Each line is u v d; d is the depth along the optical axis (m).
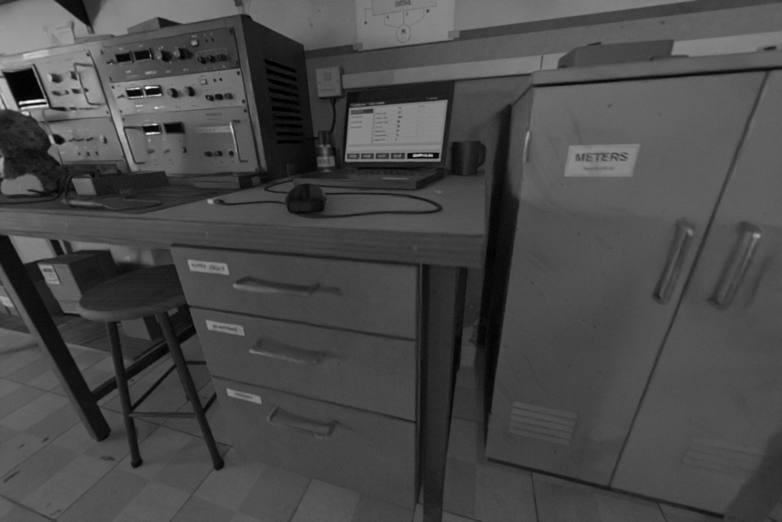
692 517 0.776
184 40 0.819
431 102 0.847
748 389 0.589
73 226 0.554
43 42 1.320
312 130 1.115
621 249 0.561
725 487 0.680
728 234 0.507
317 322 0.509
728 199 0.490
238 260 0.508
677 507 0.796
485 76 0.887
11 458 0.988
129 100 0.942
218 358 0.625
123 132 0.953
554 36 0.832
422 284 0.460
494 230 1.073
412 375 0.494
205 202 0.620
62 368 0.911
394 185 0.677
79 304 0.749
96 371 1.358
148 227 0.500
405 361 0.487
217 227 0.458
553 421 0.738
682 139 0.478
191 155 0.953
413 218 0.442
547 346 0.675
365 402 0.549
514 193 0.647
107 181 0.748
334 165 1.045
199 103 0.877
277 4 0.999
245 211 0.526
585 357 0.659
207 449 0.994
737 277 0.495
